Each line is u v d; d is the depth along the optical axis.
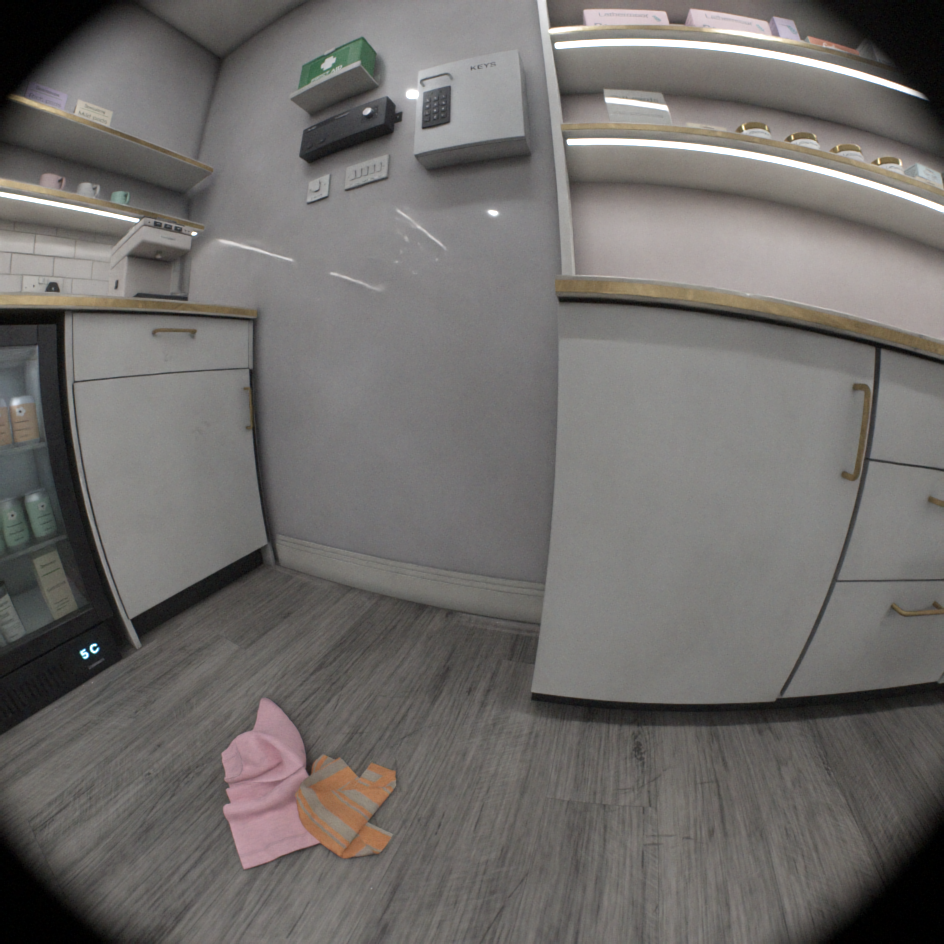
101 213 0.600
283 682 0.670
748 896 0.190
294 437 1.068
